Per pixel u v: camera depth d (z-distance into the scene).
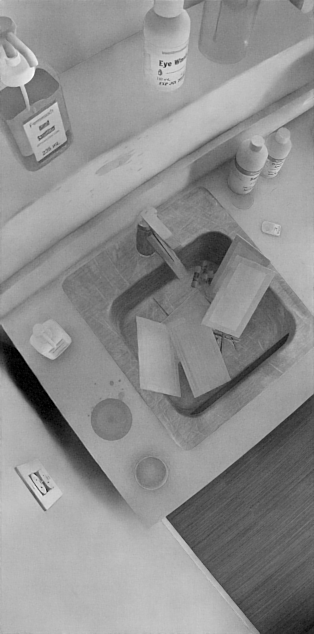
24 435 0.675
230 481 1.530
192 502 1.513
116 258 0.893
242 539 1.486
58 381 0.842
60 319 0.868
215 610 1.055
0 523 0.383
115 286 0.881
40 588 0.357
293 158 0.954
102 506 0.819
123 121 0.420
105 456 0.815
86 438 0.821
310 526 1.495
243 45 0.446
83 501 0.719
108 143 0.414
